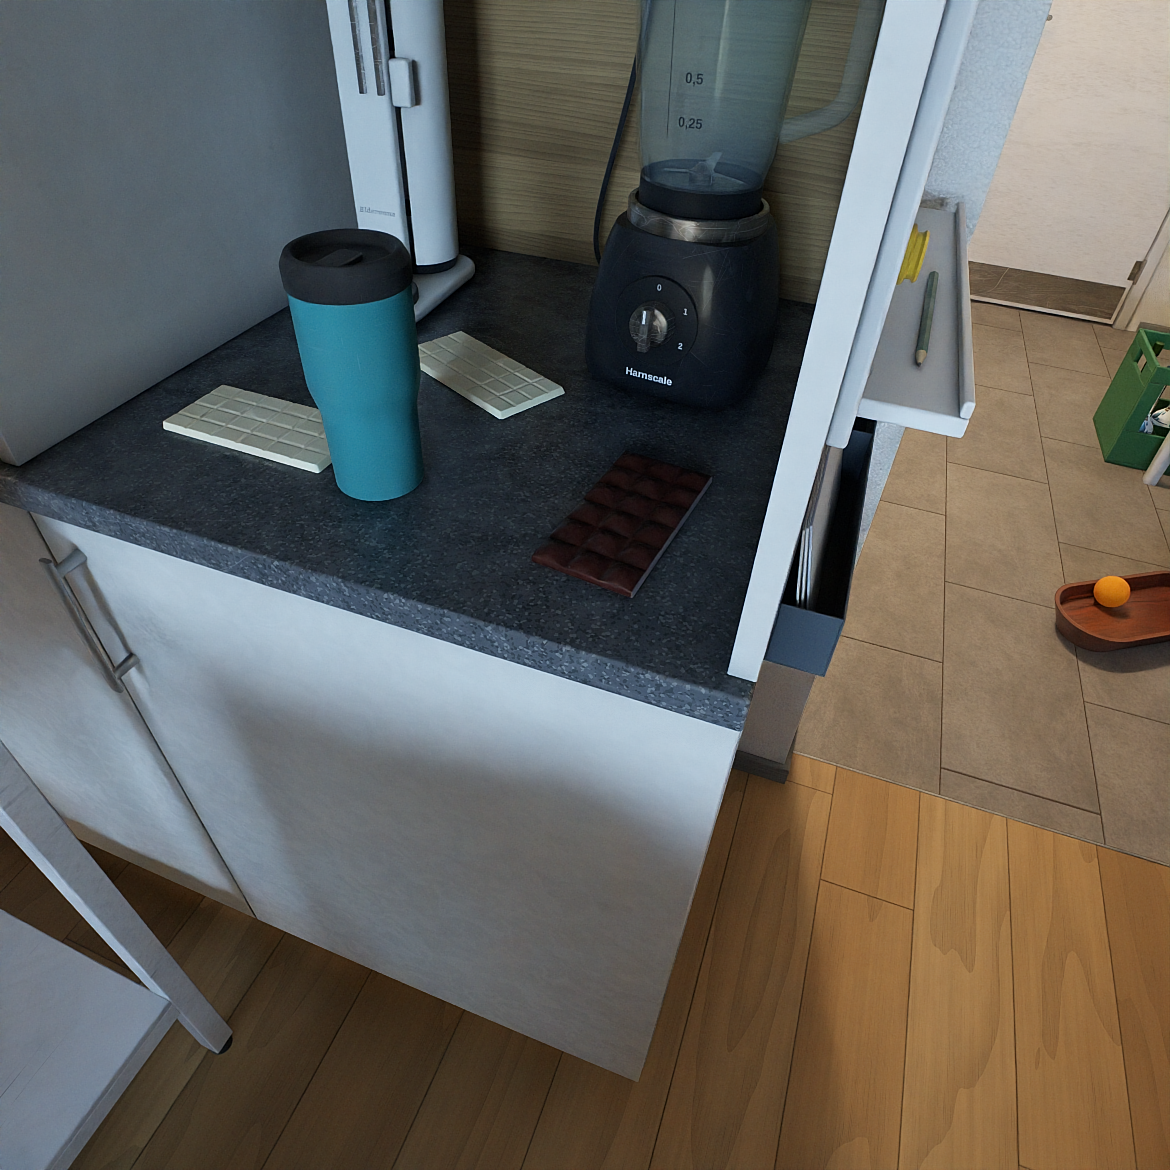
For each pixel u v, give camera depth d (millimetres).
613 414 682
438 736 615
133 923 831
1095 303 3188
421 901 852
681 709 467
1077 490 2266
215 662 670
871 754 1525
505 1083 1075
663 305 636
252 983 1161
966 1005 1174
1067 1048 1131
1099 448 2457
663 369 673
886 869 1341
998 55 703
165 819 990
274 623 596
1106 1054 1126
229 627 624
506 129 888
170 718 781
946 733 1571
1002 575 1956
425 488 587
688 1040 1126
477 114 888
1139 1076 1104
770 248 657
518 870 717
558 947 799
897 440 974
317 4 751
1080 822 1424
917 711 1611
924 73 248
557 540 537
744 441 657
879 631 1786
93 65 558
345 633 570
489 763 614
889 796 1453
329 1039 1107
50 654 789
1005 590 1913
